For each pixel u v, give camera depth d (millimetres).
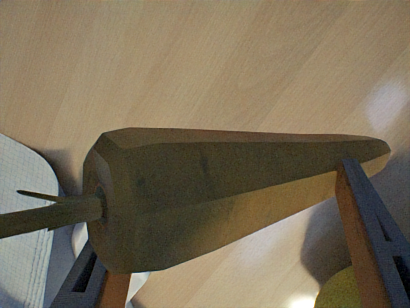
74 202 60
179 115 215
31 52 229
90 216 61
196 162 63
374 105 182
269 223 78
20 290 316
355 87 182
